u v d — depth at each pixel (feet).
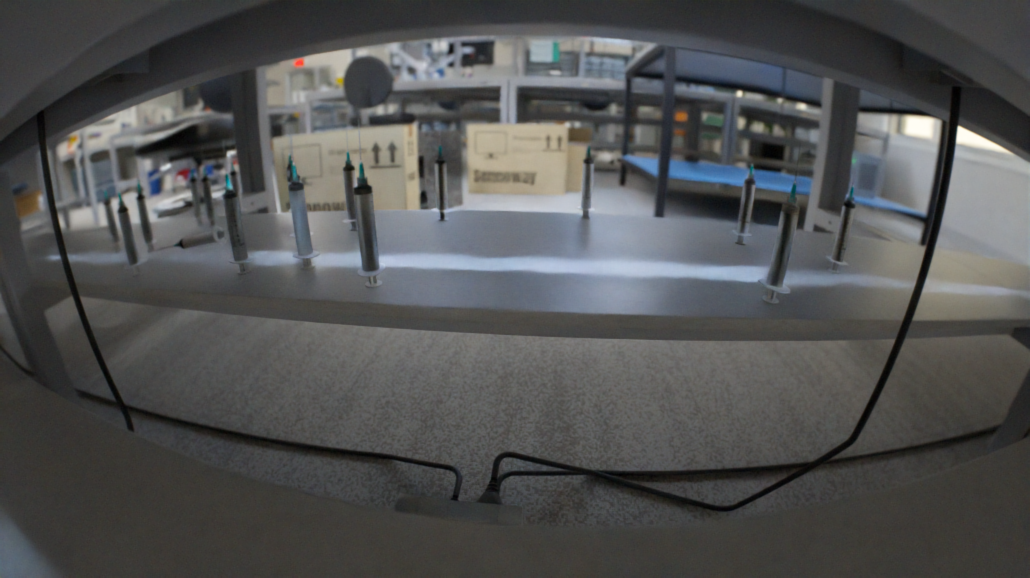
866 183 6.102
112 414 1.566
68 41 0.269
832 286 1.243
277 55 0.678
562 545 0.430
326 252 1.471
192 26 0.369
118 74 0.597
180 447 1.501
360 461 1.645
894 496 0.415
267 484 0.471
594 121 12.149
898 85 0.579
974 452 1.324
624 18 0.606
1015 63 0.218
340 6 0.610
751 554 0.389
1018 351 2.184
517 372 2.374
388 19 0.623
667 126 5.419
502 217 2.015
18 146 0.700
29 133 0.683
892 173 9.654
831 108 2.899
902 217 9.348
